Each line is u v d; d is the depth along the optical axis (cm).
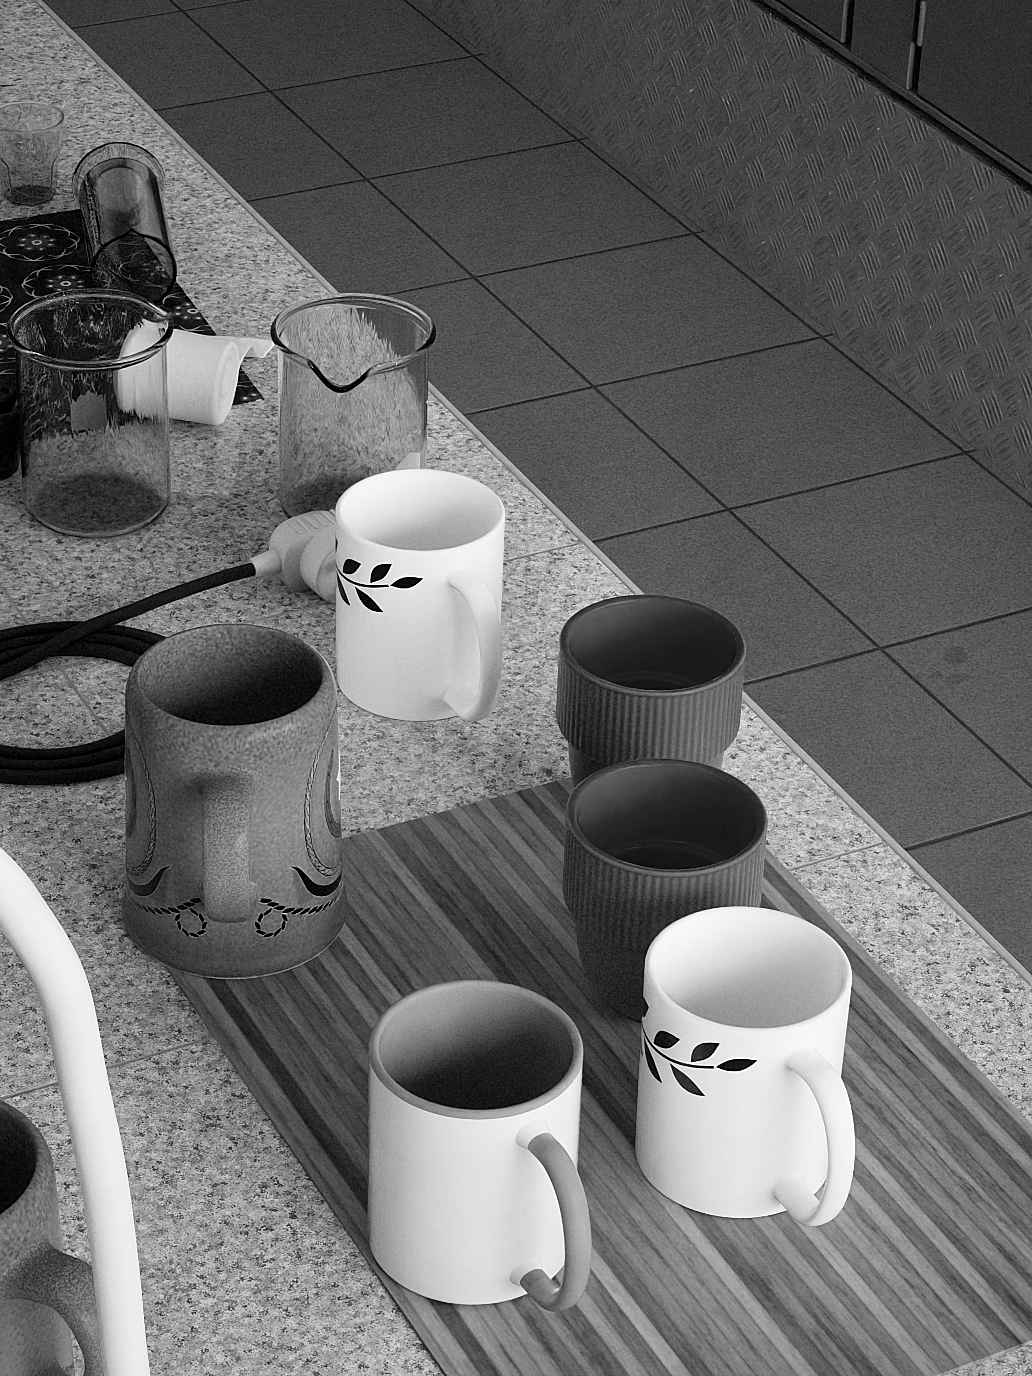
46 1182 119.1
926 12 361.9
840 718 327.5
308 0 475.3
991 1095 143.6
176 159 220.1
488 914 153.1
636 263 409.0
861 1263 134.7
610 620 157.3
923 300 375.7
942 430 376.4
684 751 152.6
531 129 440.9
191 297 203.7
